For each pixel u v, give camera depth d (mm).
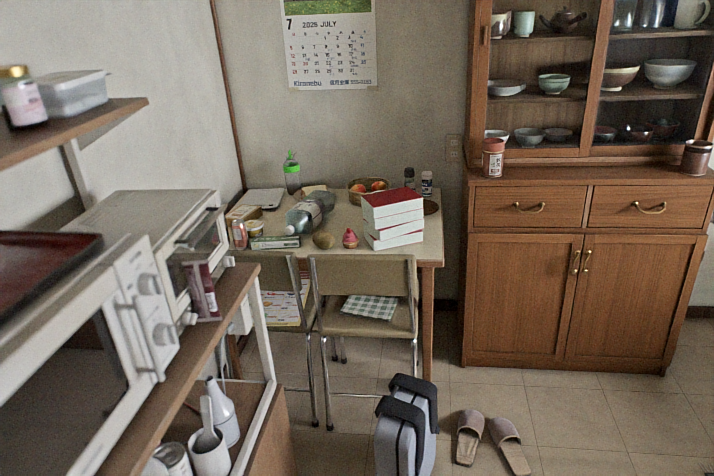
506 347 2266
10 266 851
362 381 2333
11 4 1165
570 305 2111
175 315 1093
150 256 965
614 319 2123
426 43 2170
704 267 2478
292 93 2349
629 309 2092
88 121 1006
